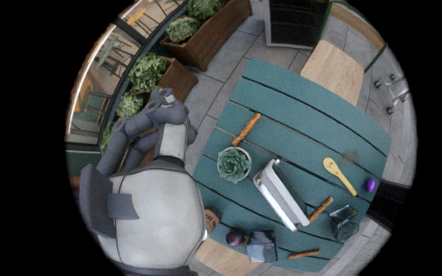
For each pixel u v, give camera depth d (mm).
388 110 888
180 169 74
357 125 372
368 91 985
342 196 369
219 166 373
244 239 387
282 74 420
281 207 305
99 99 1326
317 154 392
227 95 1200
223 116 442
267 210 406
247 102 433
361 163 363
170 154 84
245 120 431
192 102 1250
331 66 640
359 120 371
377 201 580
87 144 726
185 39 920
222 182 432
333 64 638
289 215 300
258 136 423
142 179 58
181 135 98
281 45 1112
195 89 1253
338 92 630
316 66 655
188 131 113
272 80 424
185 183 70
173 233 52
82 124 1065
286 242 388
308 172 421
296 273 993
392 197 426
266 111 423
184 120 101
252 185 418
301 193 393
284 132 411
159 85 875
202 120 1223
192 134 115
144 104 936
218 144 440
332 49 640
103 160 72
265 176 314
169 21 848
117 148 84
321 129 394
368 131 363
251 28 1207
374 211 577
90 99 1142
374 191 343
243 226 414
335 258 932
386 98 931
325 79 645
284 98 416
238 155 346
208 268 1144
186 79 1098
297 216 274
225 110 443
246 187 420
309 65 662
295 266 373
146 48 859
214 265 684
